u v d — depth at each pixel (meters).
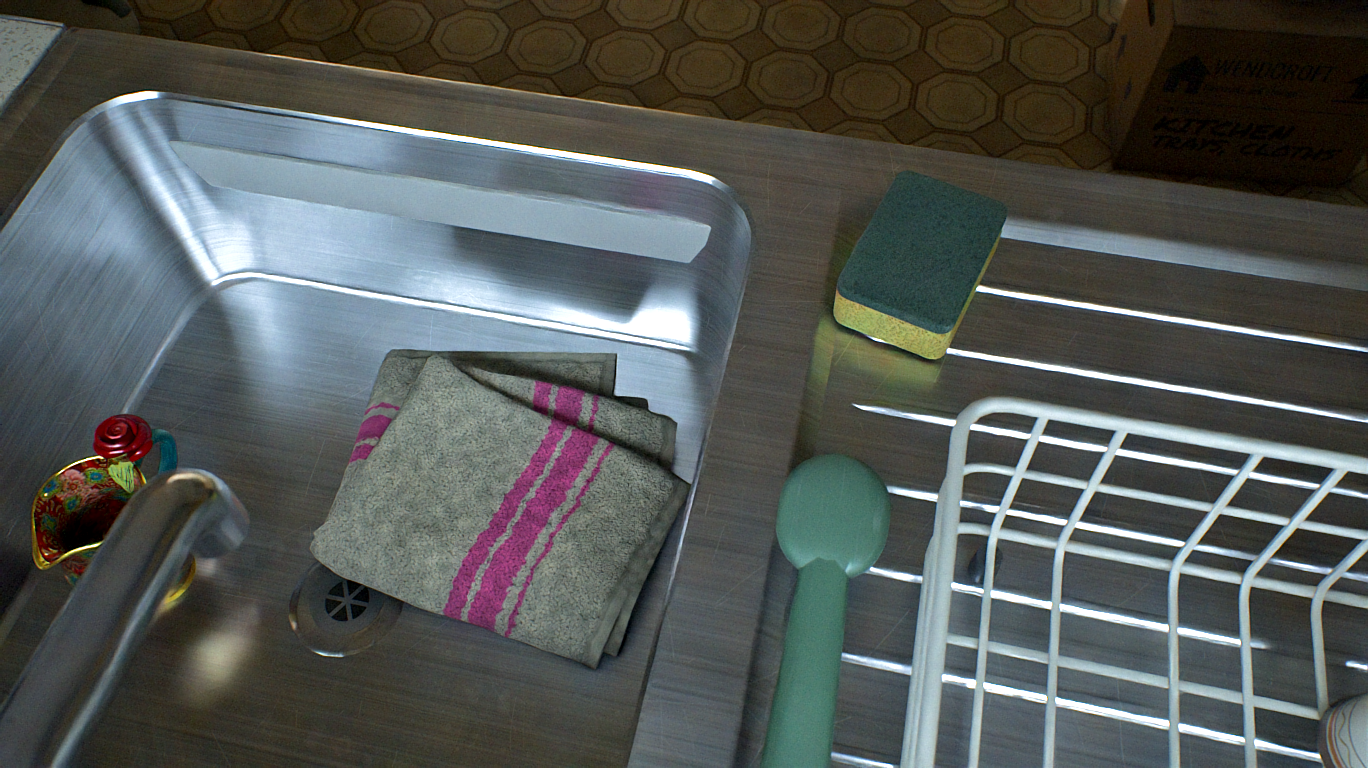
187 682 0.678
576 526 0.688
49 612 0.705
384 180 0.725
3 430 0.680
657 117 0.687
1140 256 0.629
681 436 0.760
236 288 0.840
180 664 0.684
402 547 0.681
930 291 0.578
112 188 0.739
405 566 0.680
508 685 0.671
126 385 0.779
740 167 0.665
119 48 0.736
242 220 0.799
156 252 0.789
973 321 0.608
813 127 1.922
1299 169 1.790
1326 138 1.730
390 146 0.703
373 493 0.700
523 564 0.675
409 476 0.709
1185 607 0.518
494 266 0.776
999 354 0.593
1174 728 0.464
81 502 0.661
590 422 0.739
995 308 0.613
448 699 0.668
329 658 0.683
